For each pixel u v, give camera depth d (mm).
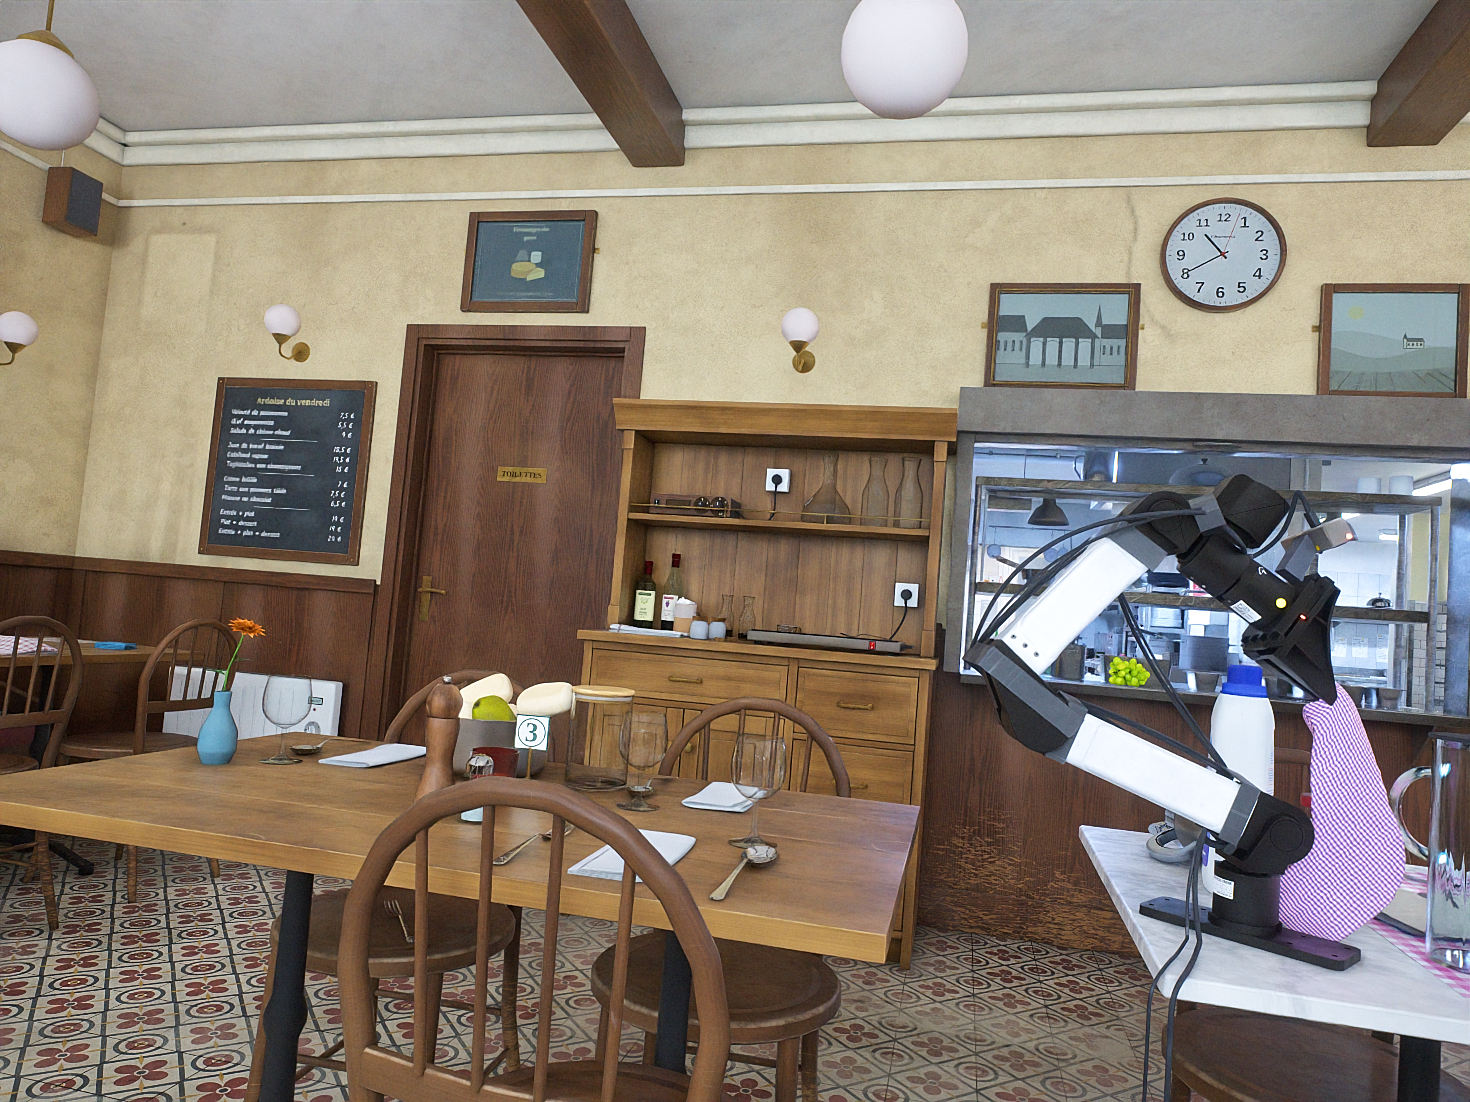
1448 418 3061
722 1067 802
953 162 3601
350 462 4039
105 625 4261
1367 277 3262
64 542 4270
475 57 3529
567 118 3869
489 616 3982
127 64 3772
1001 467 7425
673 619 3560
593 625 3880
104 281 4382
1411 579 8009
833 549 3546
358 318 4104
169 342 4305
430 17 3305
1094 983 2960
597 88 3300
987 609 1056
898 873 1153
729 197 3783
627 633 3241
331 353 4119
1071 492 3665
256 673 3986
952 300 3561
